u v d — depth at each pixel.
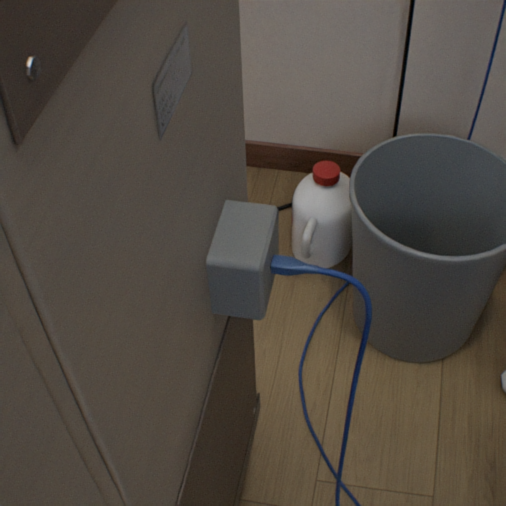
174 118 0.439
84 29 0.282
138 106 0.370
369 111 1.470
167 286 0.476
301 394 1.232
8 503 0.267
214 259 0.583
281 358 1.289
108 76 0.323
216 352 0.679
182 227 0.494
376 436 1.179
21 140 0.244
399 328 1.199
